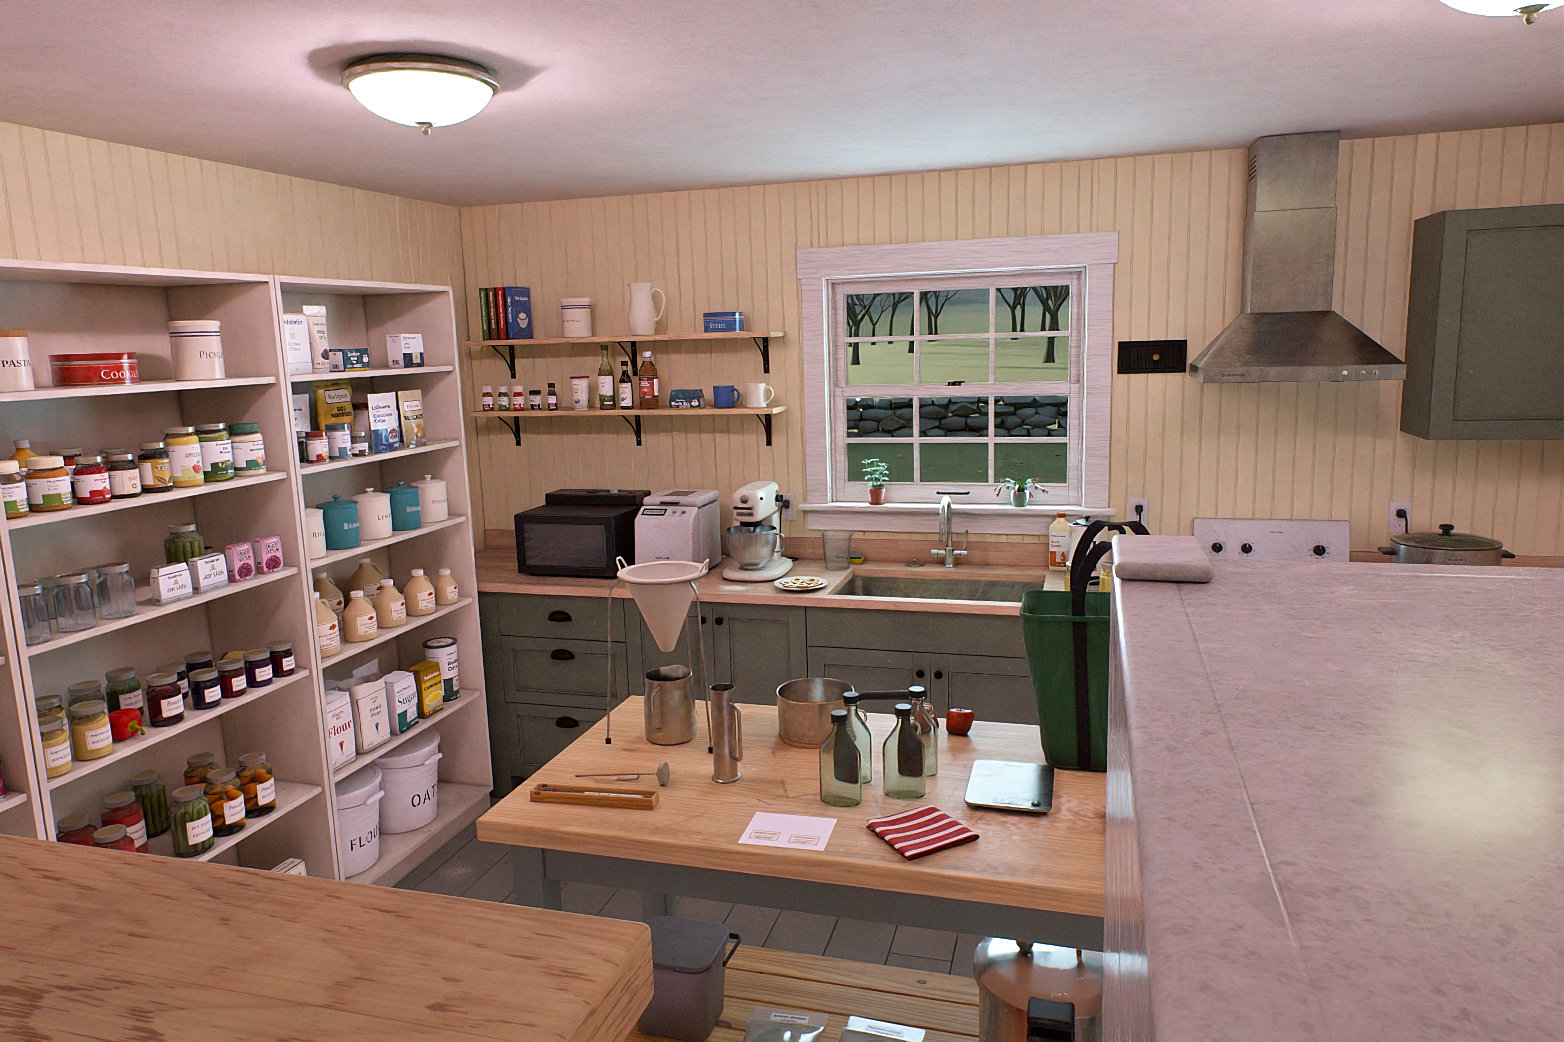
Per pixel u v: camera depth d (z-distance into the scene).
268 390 3.060
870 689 3.750
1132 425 3.927
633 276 4.393
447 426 3.936
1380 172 3.563
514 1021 0.224
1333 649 0.521
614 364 4.487
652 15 1.946
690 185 4.124
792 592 3.801
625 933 0.256
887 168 3.855
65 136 2.826
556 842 2.048
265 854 3.370
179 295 3.093
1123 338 3.884
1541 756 0.389
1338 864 0.316
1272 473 3.818
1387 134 3.495
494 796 4.287
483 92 2.274
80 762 2.515
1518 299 3.238
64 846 0.311
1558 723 0.419
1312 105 2.974
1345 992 0.257
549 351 4.562
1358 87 2.762
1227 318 3.773
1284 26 2.161
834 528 4.312
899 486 4.267
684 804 2.134
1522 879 0.305
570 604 4.033
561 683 4.114
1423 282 3.444
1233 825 0.342
